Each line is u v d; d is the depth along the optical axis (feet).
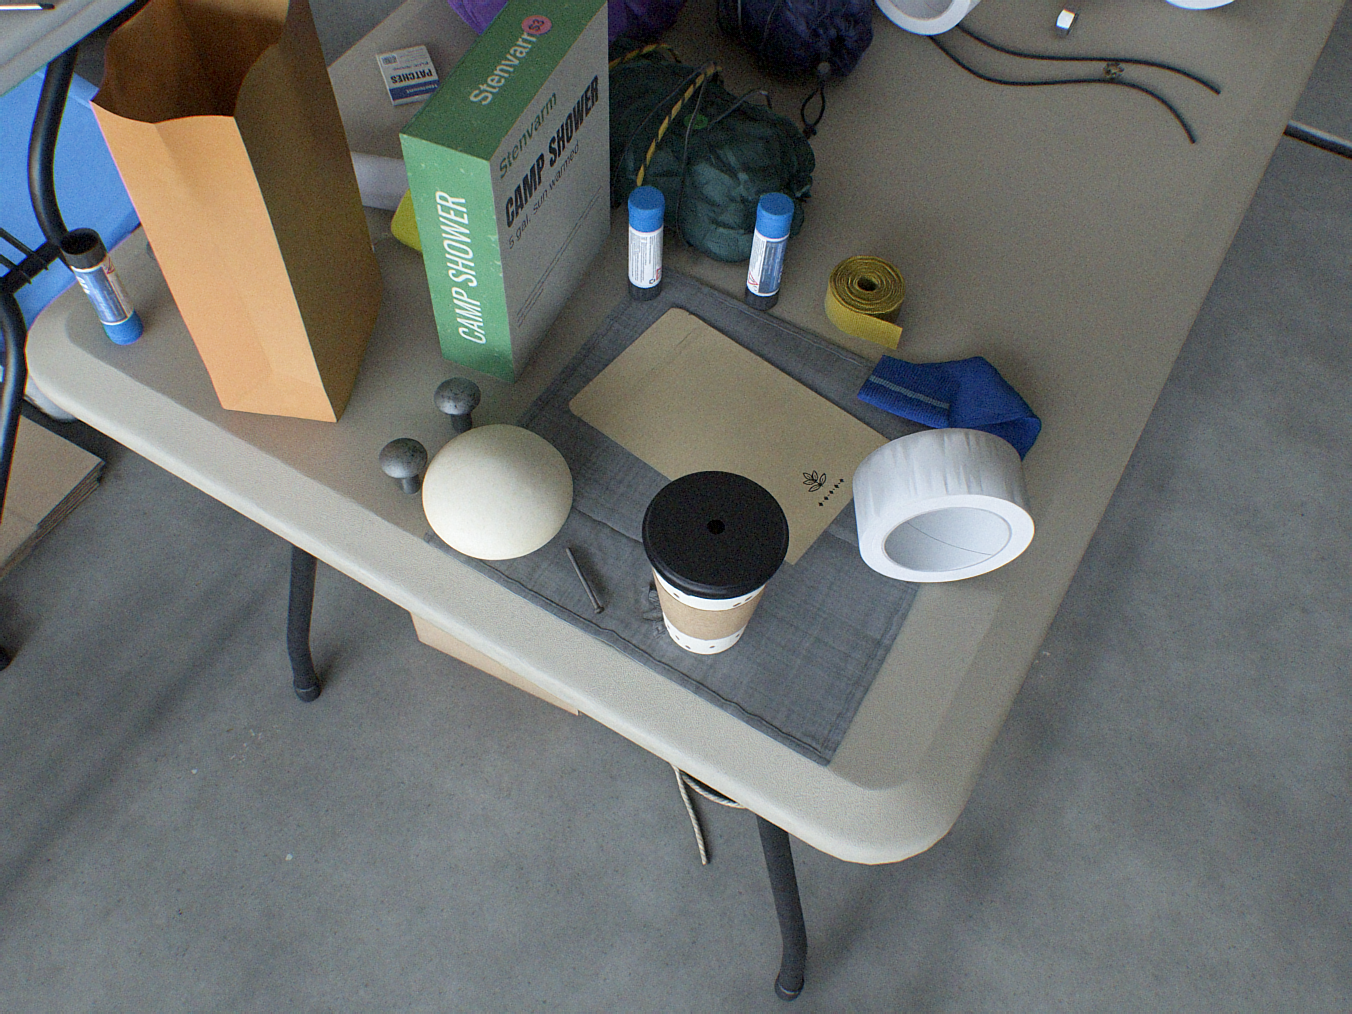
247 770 4.869
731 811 4.845
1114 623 5.358
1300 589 5.483
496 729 4.997
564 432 2.835
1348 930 4.673
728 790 2.458
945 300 3.102
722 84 3.277
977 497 2.365
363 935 4.543
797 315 3.058
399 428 2.830
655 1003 4.448
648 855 4.739
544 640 2.573
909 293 3.110
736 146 3.026
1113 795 4.933
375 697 5.055
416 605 2.646
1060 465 2.836
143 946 4.496
